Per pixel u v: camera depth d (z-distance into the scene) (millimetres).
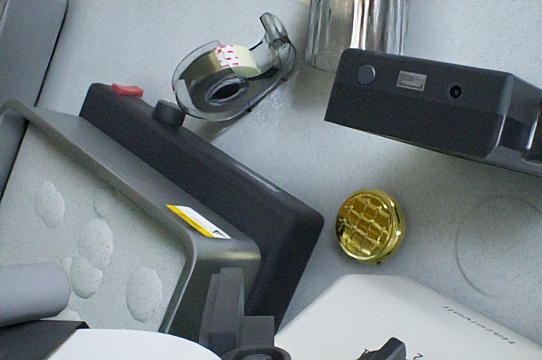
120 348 112
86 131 627
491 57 495
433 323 422
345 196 554
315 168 574
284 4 610
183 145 594
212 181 569
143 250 536
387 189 532
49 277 118
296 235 529
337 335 426
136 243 541
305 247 542
